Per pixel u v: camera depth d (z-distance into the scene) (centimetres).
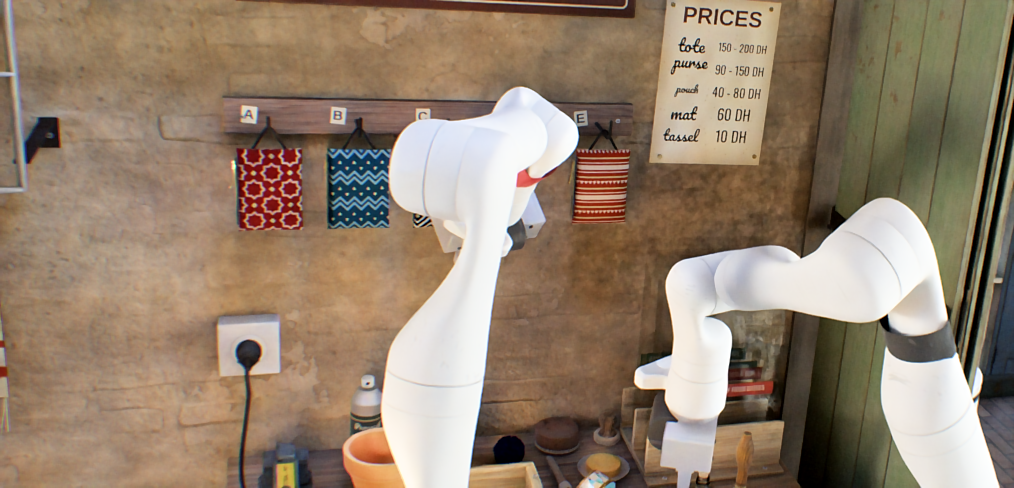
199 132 166.5
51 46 157.2
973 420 124.2
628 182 191.8
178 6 160.5
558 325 196.1
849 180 197.4
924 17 173.0
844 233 112.7
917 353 119.5
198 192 169.5
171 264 171.6
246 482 177.1
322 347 183.0
